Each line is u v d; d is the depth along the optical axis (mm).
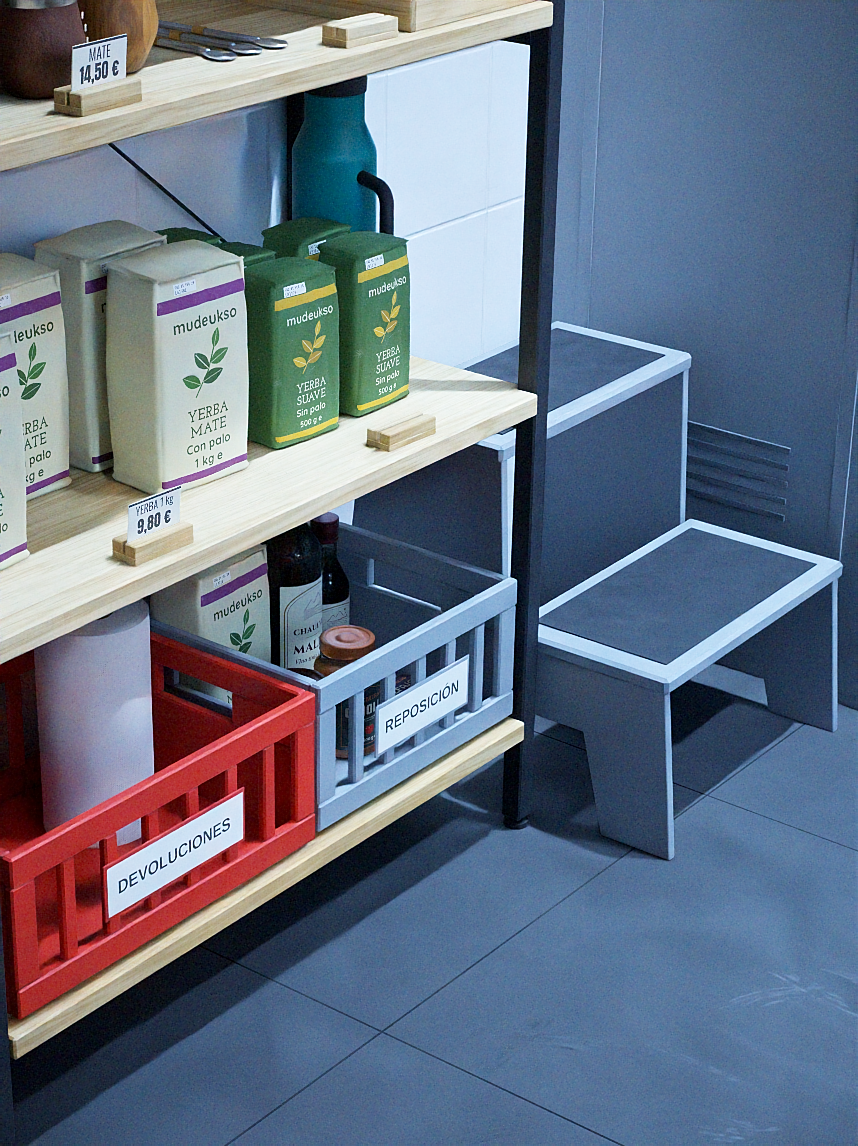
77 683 2287
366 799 2455
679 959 2476
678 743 2901
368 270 2367
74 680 2286
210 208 2529
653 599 2750
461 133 2848
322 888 2588
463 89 2828
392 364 2429
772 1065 2313
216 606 2472
